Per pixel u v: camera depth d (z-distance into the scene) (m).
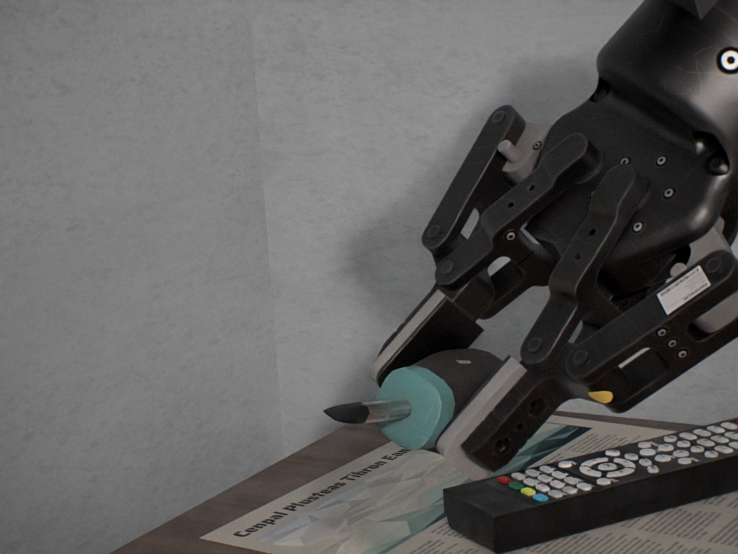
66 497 0.901
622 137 0.493
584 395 0.466
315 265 1.053
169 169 0.970
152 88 0.951
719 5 0.461
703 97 0.457
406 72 0.987
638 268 0.471
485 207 0.535
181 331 0.989
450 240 0.521
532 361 0.465
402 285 1.021
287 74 1.033
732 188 0.462
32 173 0.863
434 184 0.994
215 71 1.006
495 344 0.995
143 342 0.956
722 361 0.920
